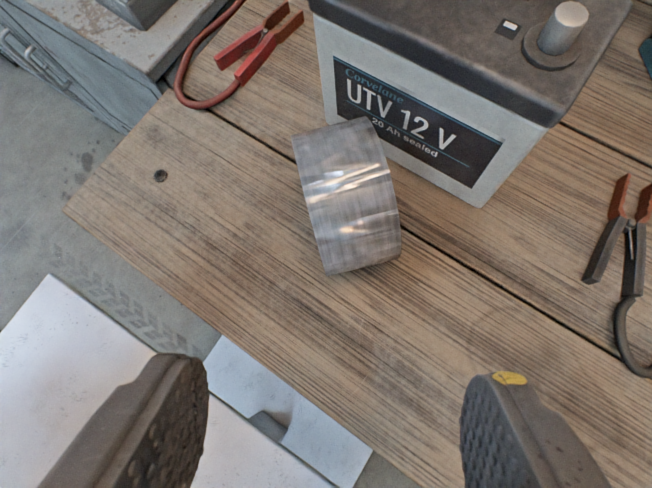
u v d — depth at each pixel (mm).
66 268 1350
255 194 382
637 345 318
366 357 332
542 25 223
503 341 327
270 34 415
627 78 385
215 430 372
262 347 341
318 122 399
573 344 322
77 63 800
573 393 312
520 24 229
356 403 323
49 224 1403
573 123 377
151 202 389
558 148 371
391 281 348
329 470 1102
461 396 318
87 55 690
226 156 396
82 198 396
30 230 1402
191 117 413
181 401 98
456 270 346
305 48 426
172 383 93
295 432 1136
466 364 324
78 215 391
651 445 298
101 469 71
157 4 567
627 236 339
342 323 341
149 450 80
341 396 325
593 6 228
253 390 1178
